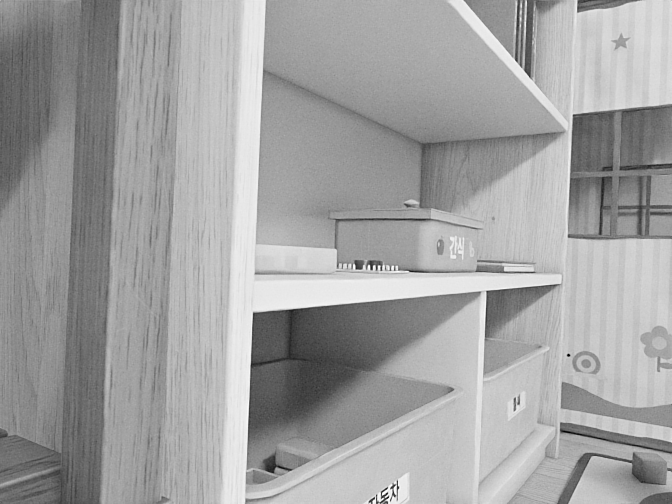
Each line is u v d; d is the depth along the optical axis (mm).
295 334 801
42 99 392
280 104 770
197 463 296
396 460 501
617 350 1124
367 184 980
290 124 790
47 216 384
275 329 778
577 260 1171
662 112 1697
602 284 1138
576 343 1164
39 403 384
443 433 595
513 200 1058
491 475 762
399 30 591
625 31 1129
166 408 311
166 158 248
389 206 1052
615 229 1128
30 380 392
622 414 1109
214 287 292
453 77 735
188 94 307
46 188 386
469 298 658
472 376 654
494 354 1040
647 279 1097
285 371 754
